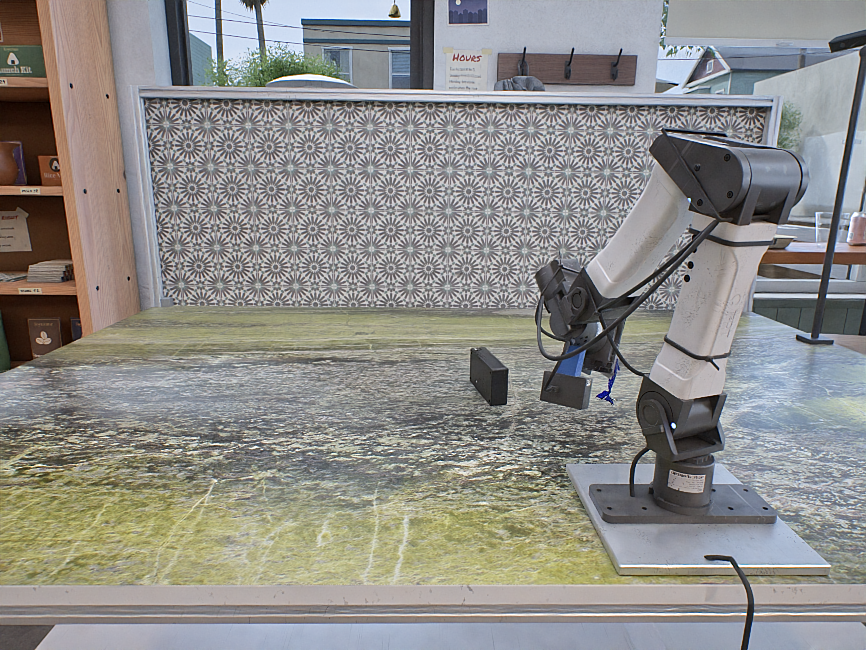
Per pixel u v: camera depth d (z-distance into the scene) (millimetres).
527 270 1790
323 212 1736
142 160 1662
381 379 1133
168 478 743
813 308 2271
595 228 1762
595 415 966
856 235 2075
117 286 2043
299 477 749
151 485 725
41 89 1750
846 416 975
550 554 598
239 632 1282
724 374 621
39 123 2041
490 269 1787
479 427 912
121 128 2062
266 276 1780
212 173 1703
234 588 548
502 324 1600
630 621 576
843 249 1958
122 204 2073
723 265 558
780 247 1968
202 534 625
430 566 577
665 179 606
